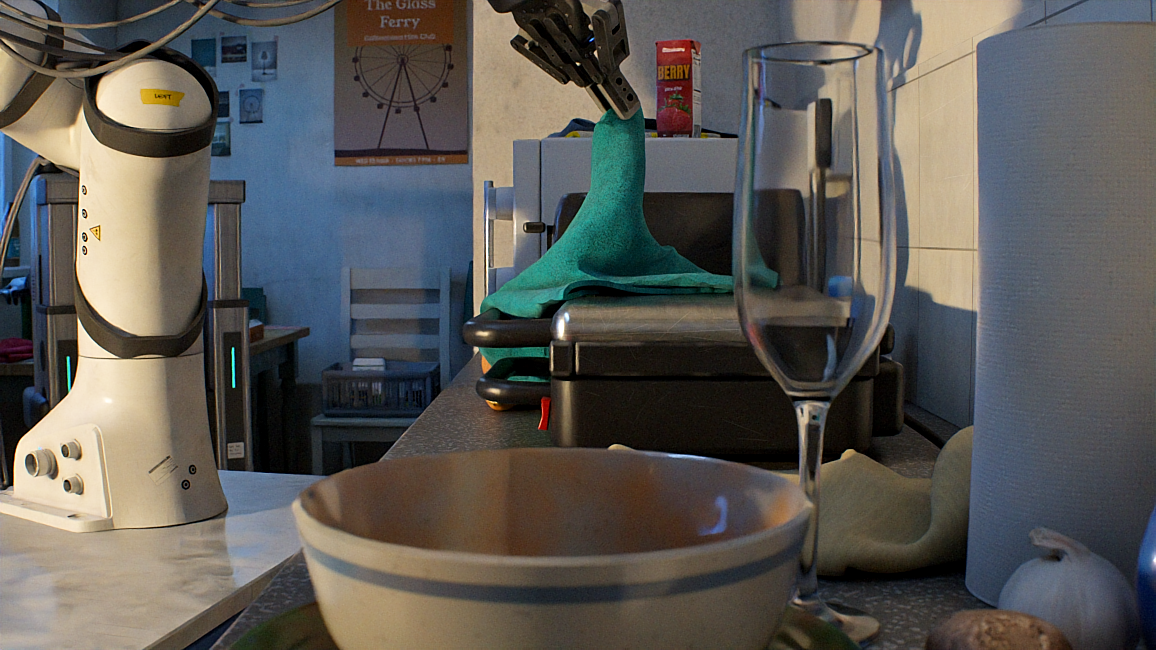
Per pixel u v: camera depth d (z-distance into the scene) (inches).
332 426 156.19
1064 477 17.07
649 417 29.69
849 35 52.05
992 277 18.22
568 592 10.89
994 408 18.22
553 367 29.71
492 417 38.79
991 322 18.28
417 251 174.29
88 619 28.07
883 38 46.00
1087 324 16.77
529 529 16.40
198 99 35.75
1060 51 16.74
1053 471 17.19
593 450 16.58
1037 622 13.41
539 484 16.51
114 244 37.04
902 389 31.48
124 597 30.03
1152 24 16.12
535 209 52.67
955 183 36.25
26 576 31.49
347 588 11.82
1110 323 16.61
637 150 36.77
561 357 29.67
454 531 16.04
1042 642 13.14
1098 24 16.36
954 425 36.53
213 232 96.31
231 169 173.52
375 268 172.21
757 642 12.28
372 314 172.06
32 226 93.22
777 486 14.46
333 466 176.67
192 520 38.47
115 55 35.98
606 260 35.83
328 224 174.06
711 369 29.55
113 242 37.01
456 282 174.60
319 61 172.32
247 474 46.83
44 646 25.92
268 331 159.92
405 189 173.64
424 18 171.59
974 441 19.13
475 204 71.83
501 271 54.58
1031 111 17.20
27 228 152.64
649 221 43.64
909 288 41.79
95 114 34.37
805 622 15.51
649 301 31.49
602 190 36.19
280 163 173.43
